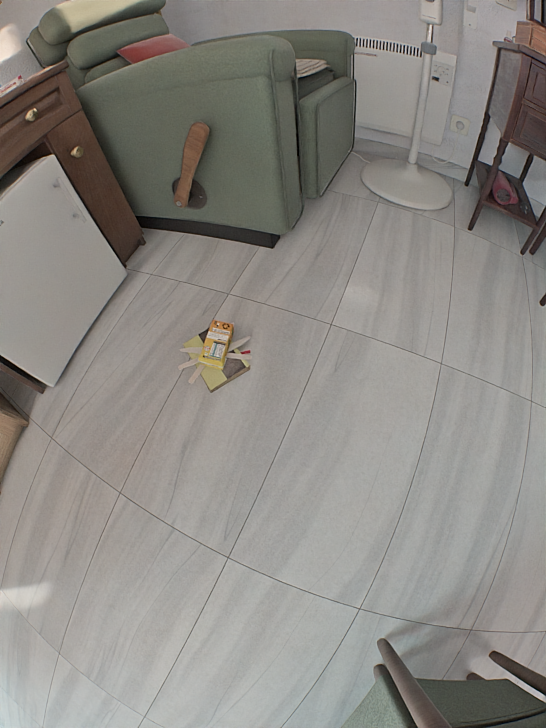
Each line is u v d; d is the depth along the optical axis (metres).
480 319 0.720
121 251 0.869
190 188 0.733
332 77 0.669
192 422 0.685
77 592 0.517
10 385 0.798
